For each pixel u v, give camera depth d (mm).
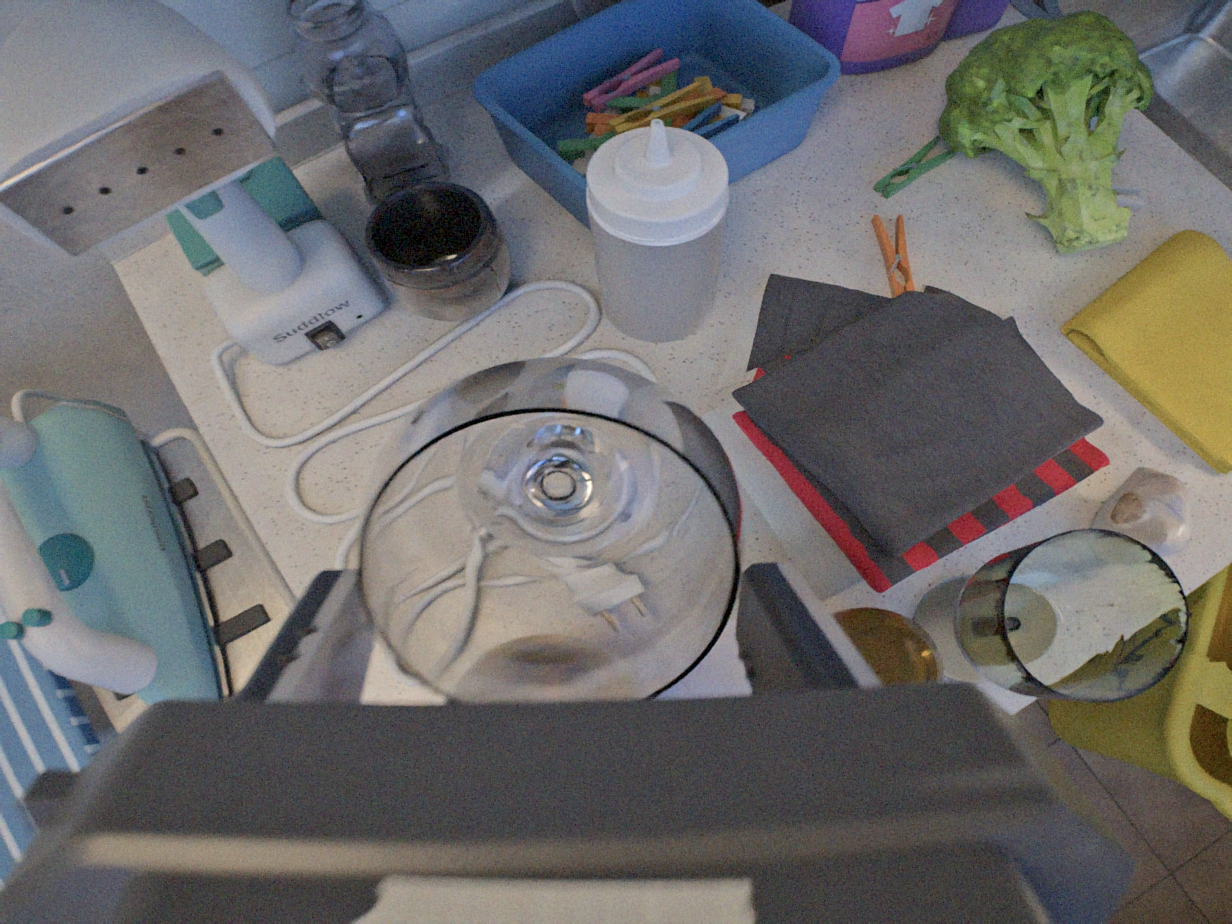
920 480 479
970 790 76
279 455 524
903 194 564
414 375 536
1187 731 884
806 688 114
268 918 62
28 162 252
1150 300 513
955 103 504
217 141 289
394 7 508
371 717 86
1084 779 1265
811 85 492
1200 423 498
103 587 473
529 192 573
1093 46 427
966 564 489
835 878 69
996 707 92
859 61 575
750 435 498
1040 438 485
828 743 83
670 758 81
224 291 479
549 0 565
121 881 67
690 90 540
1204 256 521
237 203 416
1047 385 507
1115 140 484
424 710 87
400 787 76
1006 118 476
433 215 511
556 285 544
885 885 68
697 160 379
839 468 472
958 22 574
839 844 71
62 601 423
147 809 70
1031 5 613
